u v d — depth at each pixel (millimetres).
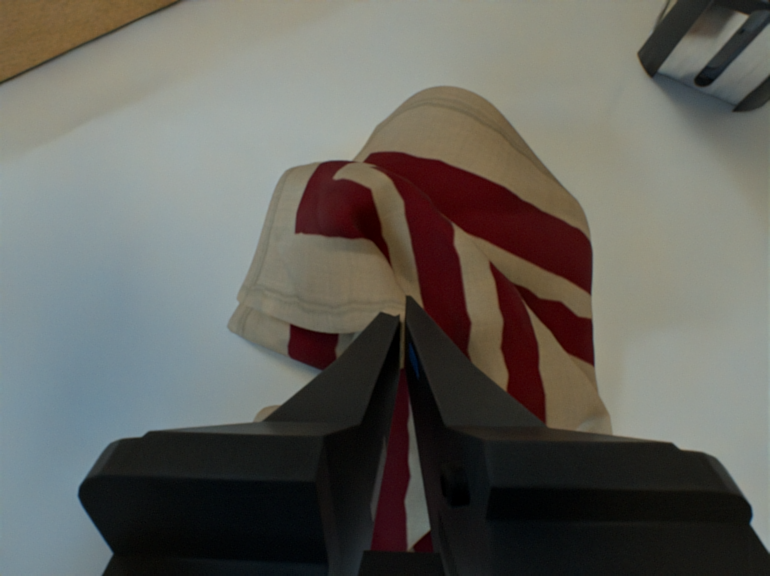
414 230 121
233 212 178
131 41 203
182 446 51
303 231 136
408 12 197
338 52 194
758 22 153
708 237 163
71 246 179
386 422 102
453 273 120
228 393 160
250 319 155
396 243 125
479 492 53
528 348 117
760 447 145
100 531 55
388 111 185
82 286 174
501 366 116
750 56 154
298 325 138
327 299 125
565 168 174
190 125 189
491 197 129
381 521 130
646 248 164
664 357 154
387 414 103
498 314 117
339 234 118
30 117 196
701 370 152
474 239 127
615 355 155
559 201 141
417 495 125
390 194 120
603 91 181
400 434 131
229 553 56
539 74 185
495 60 188
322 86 190
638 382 152
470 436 56
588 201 170
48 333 170
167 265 174
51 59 203
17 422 163
